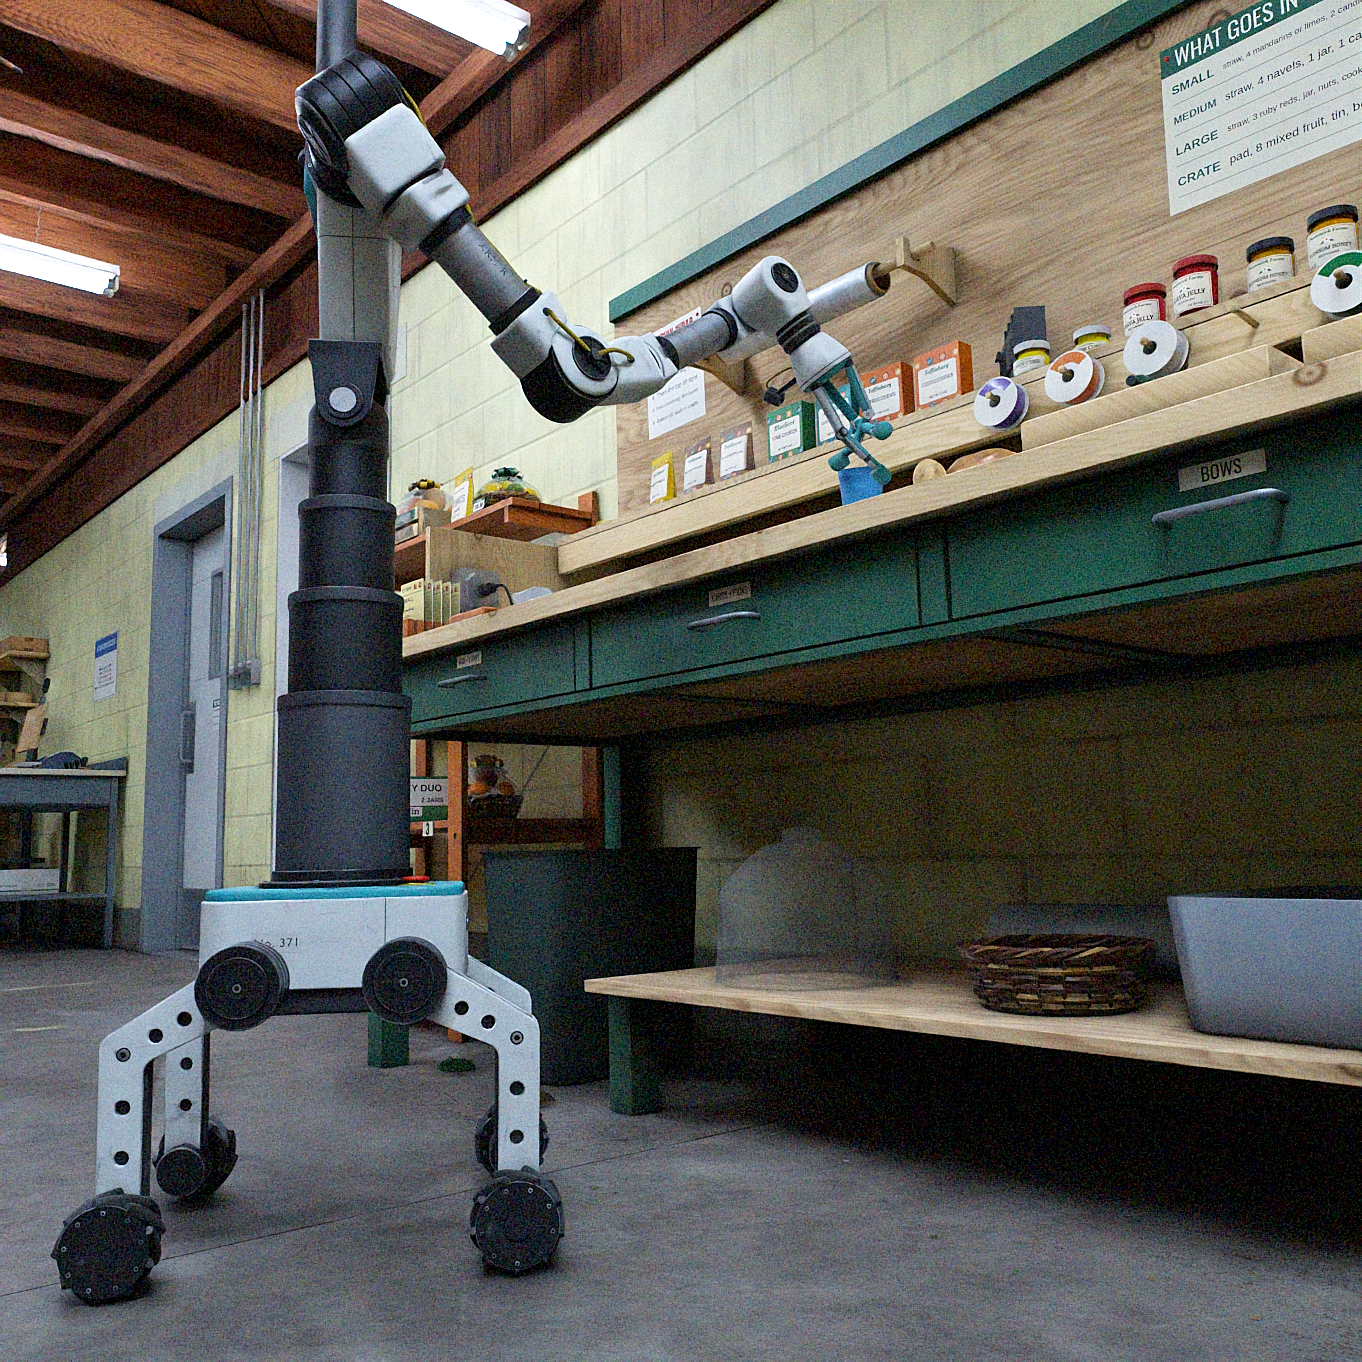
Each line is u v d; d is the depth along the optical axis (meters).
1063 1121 1.911
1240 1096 1.901
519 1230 1.269
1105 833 2.108
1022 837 2.233
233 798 5.161
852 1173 1.638
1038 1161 1.677
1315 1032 1.257
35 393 6.748
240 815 5.089
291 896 1.383
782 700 2.312
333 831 1.430
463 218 1.446
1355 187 1.854
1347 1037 1.234
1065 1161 1.673
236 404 5.410
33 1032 3.191
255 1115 2.096
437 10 3.346
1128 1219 1.412
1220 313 1.786
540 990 2.328
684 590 1.907
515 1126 1.336
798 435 2.481
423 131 1.410
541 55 3.816
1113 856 2.094
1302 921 1.266
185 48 4.009
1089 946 1.695
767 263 1.687
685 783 2.957
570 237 3.510
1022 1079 2.195
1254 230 1.968
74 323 6.323
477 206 3.891
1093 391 1.912
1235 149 2.001
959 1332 1.098
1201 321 1.807
